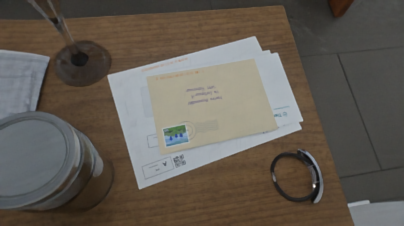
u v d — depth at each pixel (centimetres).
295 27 148.3
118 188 33.4
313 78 137.7
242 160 36.4
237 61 41.7
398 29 155.9
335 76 139.6
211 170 35.4
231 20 44.8
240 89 40.0
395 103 137.5
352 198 117.5
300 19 150.8
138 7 141.5
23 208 21.3
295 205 35.0
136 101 37.6
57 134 22.1
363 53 146.9
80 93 37.3
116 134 35.8
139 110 37.2
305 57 141.9
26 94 34.9
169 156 35.4
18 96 34.7
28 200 20.1
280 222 34.1
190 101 38.4
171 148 35.7
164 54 41.0
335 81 138.5
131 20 42.6
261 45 43.6
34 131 22.0
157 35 42.1
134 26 42.2
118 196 33.0
